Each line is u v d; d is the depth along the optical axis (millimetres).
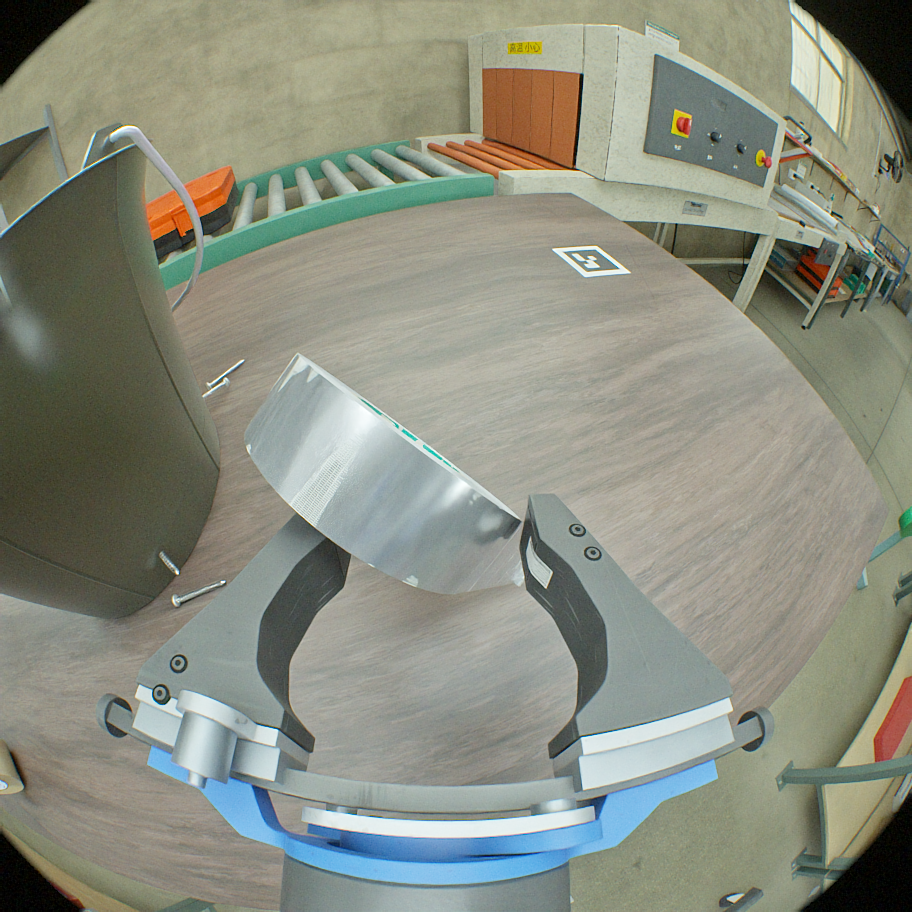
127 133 70
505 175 594
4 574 86
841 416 1263
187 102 569
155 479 178
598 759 56
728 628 186
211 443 256
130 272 125
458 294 377
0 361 60
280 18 444
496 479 256
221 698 63
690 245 1805
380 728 173
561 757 68
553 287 383
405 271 409
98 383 119
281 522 244
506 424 281
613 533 231
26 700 132
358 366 322
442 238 458
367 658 196
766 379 307
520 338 334
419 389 303
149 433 167
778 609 184
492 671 190
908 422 1230
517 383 303
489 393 298
